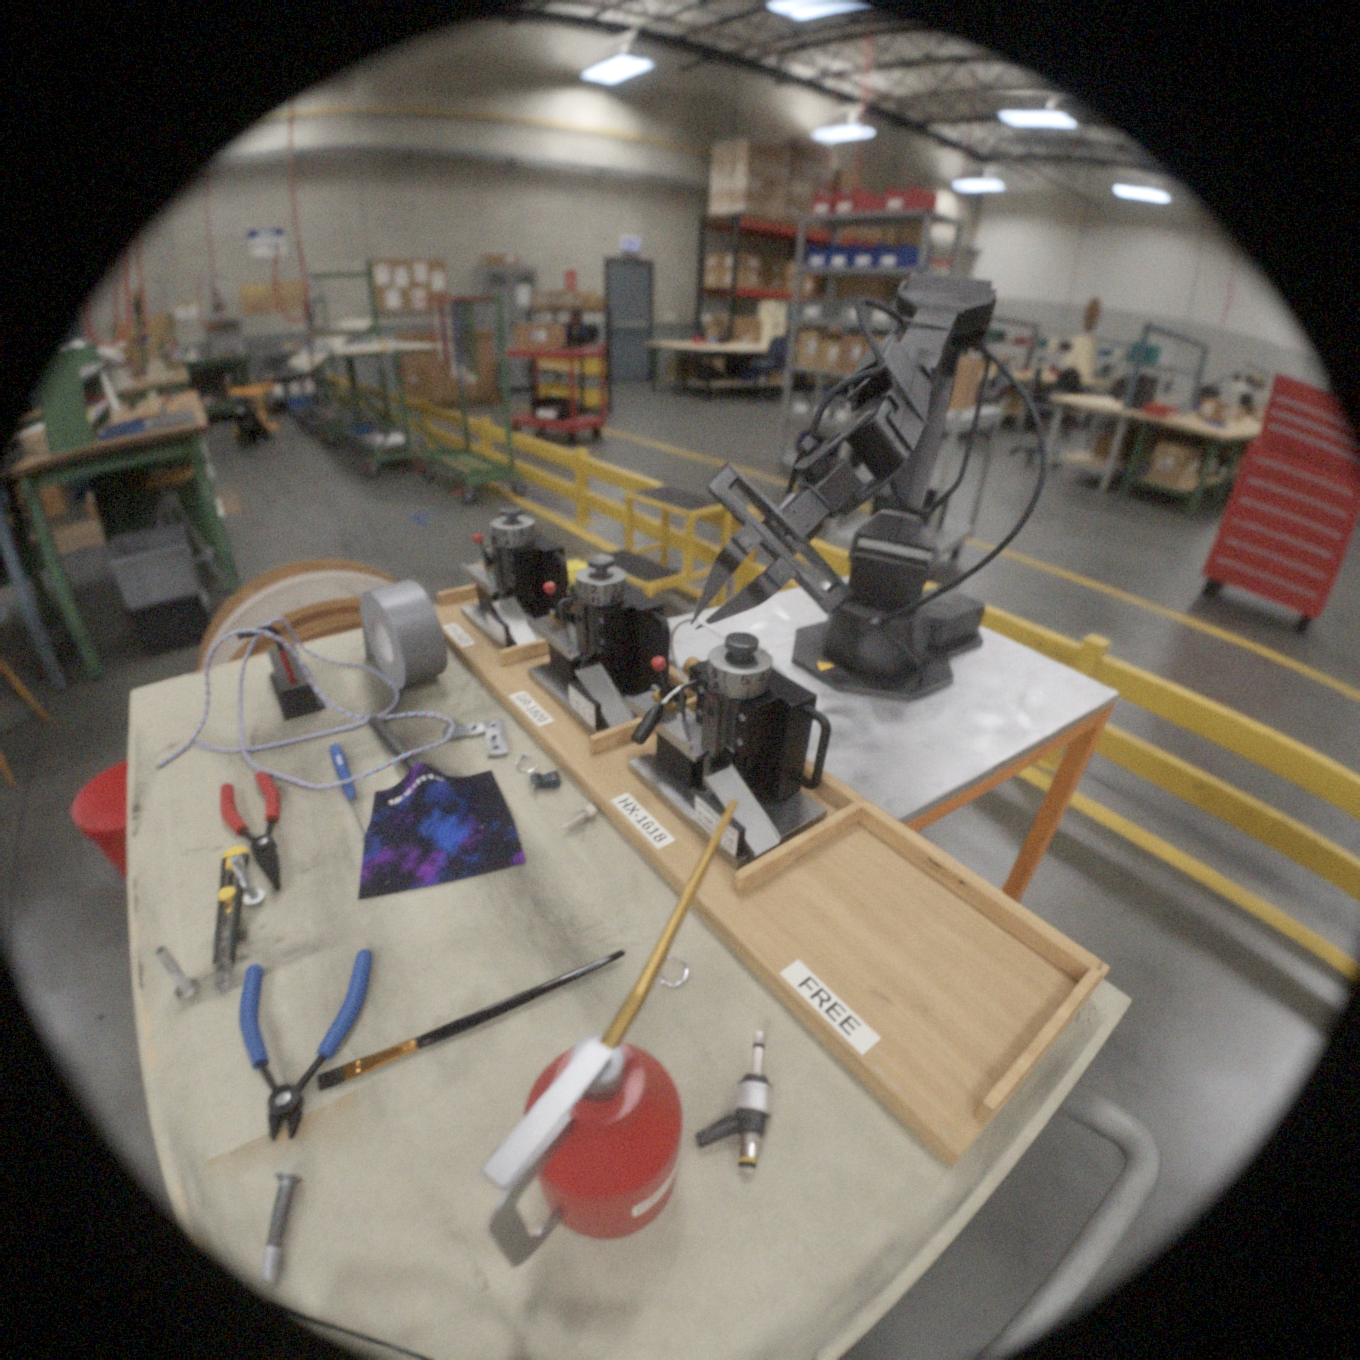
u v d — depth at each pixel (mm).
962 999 386
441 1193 296
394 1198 291
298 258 7826
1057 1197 946
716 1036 381
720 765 505
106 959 1230
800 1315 257
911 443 500
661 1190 272
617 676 686
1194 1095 1077
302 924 432
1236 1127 1003
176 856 475
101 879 1417
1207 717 1569
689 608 2933
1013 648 875
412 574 3170
